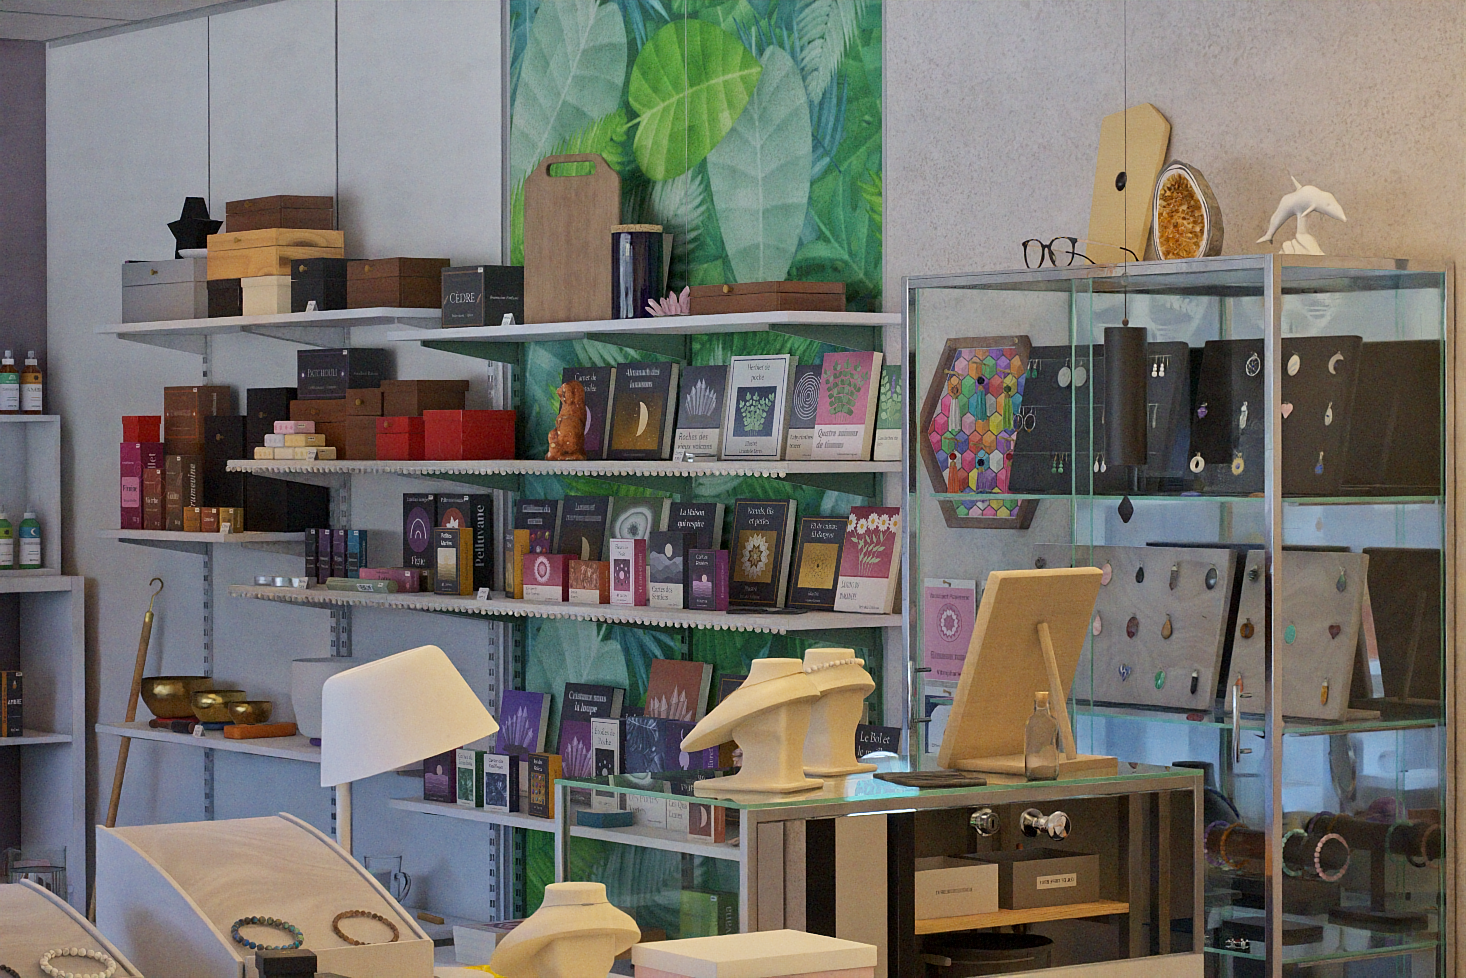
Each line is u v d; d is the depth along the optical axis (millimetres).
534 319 6979
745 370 6736
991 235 6202
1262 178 5672
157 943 3577
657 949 3605
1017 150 6145
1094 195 5924
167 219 8654
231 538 7842
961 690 4294
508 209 7434
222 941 3472
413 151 7738
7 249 9125
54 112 9145
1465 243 5332
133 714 8634
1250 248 5695
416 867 7754
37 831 9069
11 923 3469
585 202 6910
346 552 7775
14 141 9134
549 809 6864
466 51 7562
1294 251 5349
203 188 8506
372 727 3768
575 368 7205
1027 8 6121
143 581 8772
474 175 7541
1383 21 5461
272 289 7766
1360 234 5503
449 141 7620
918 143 6359
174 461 8147
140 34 8759
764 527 6691
